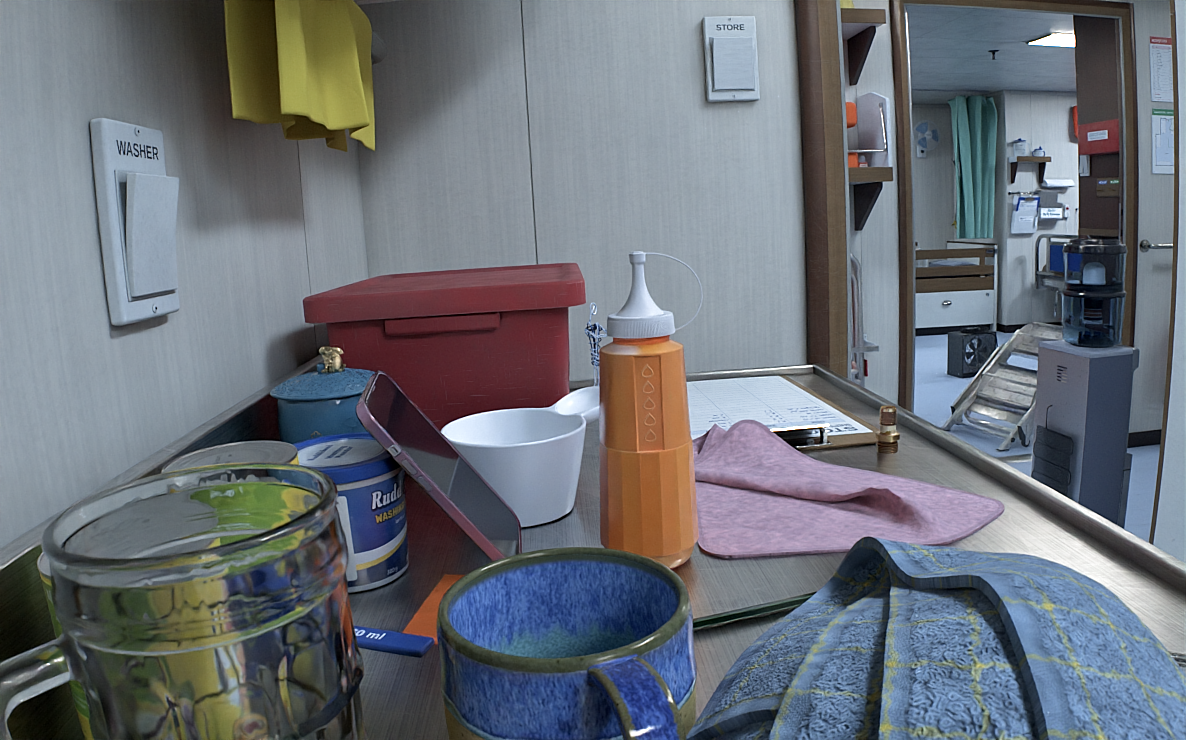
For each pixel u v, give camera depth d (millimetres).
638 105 1075
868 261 3157
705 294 1125
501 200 1089
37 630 301
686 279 1120
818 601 317
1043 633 196
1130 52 3031
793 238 1117
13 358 333
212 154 577
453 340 685
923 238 7595
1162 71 3060
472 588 318
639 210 1100
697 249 1113
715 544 518
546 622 345
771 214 1109
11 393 330
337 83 625
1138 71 3061
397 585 487
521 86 1063
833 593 322
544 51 1056
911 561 293
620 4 1049
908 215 3117
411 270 1100
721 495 610
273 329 702
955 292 6756
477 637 324
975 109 6444
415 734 333
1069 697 176
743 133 1088
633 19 1054
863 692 204
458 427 628
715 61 1051
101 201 409
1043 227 6617
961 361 5045
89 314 402
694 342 1136
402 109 1061
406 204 1084
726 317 1132
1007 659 193
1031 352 3829
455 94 1061
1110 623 208
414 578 497
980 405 3870
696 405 903
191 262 536
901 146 3067
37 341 353
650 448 471
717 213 1106
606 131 1079
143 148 447
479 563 516
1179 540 1755
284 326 733
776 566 483
